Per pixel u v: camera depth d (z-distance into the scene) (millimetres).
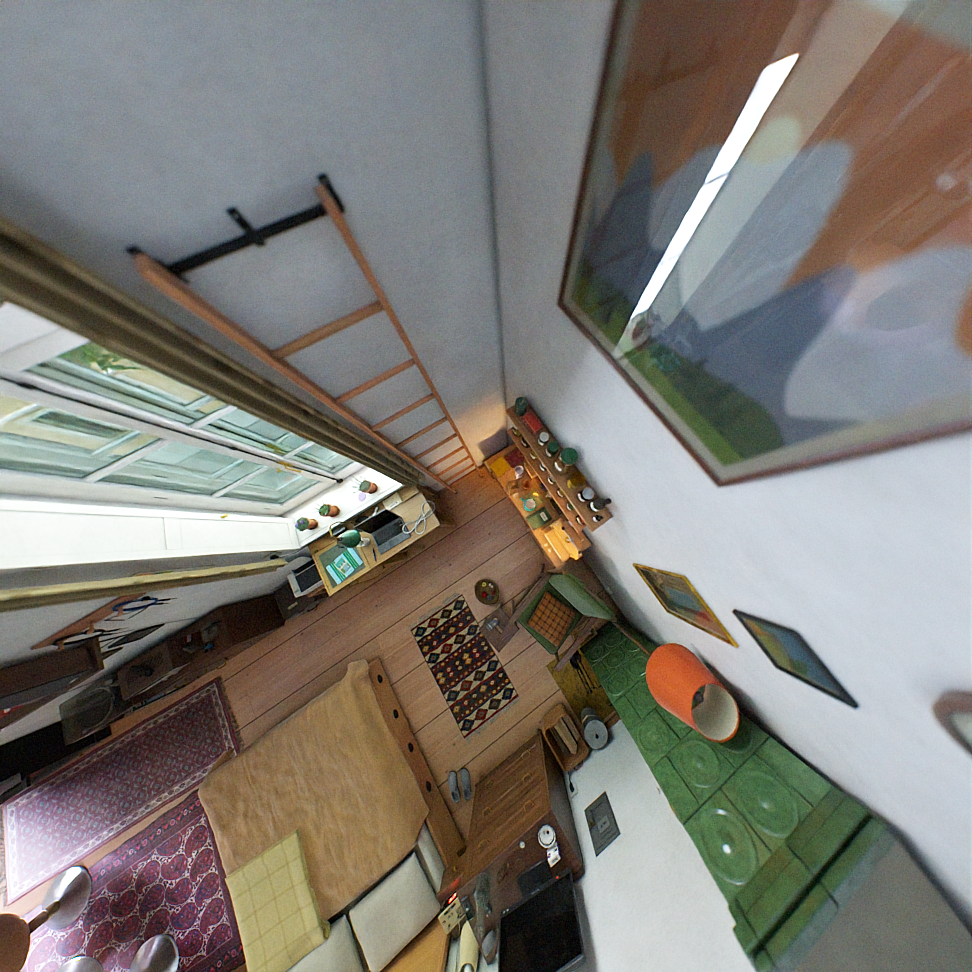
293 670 2498
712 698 1260
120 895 2055
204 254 517
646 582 1433
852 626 524
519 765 2122
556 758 2176
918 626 421
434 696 2452
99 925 2008
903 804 669
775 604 681
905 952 644
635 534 1234
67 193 410
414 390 1291
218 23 370
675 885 1300
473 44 514
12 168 372
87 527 1004
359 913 1700
